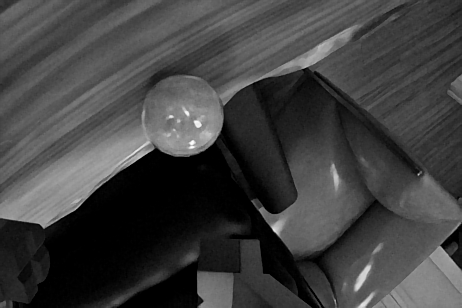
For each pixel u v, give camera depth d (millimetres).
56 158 261
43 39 203
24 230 90
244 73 291
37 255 96
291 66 312
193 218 614
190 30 247
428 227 1182
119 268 610
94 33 218
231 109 413
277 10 266
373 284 1249
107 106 255
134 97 261
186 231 608
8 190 257
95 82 239
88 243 647
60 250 723
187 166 744
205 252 89
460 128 2448
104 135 269
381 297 1285
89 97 244
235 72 287
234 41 268
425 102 1966
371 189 1018
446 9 1544
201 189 634
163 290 591
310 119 945
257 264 84
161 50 247
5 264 83
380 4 305
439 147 2450
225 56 273
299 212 1042
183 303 568
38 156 253
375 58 1537
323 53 319
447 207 955
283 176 536
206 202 622
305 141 953
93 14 209
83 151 269
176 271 605
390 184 850
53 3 193
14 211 271
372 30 342
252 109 426
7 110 219
